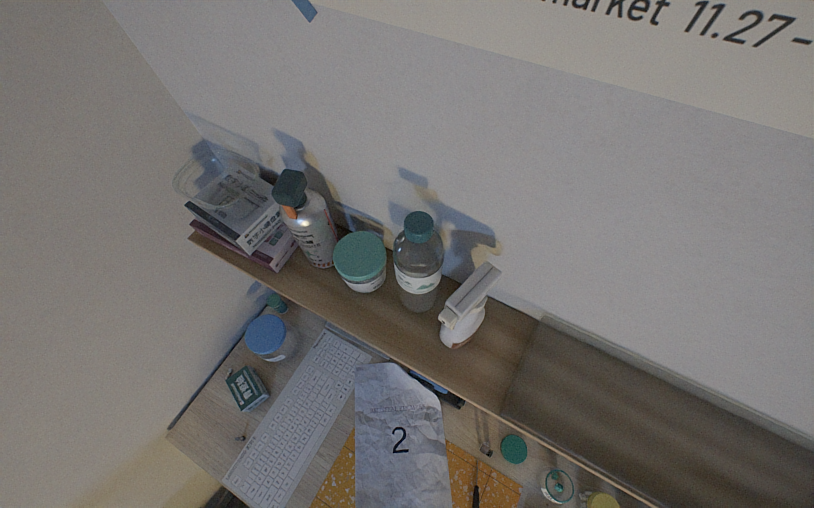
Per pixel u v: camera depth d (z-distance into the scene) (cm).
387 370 91.7
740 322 31.9
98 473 73.8
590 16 18.8
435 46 24.9
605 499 70.9
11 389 51.7
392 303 54.9
